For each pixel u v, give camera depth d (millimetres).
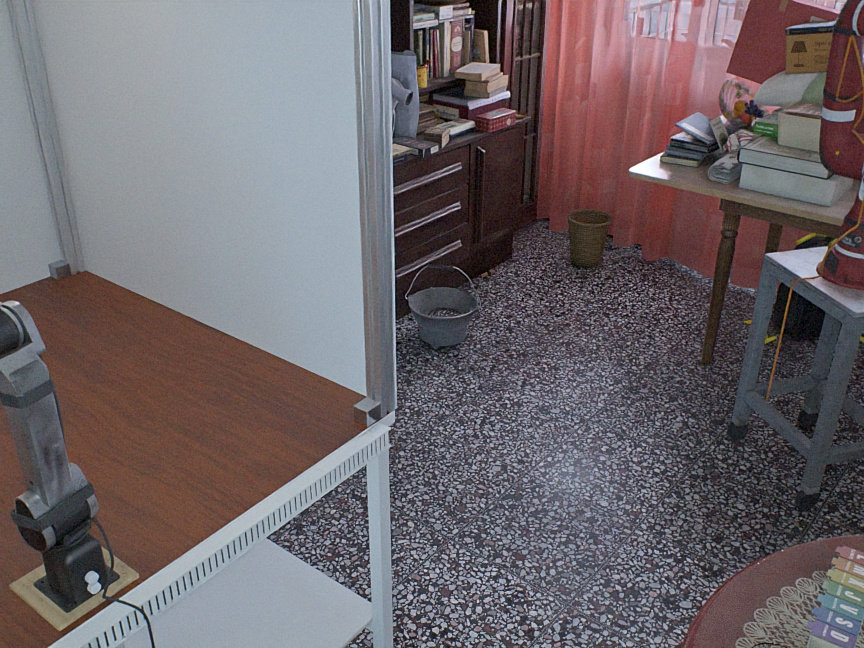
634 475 2808
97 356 1893
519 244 4508
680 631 2237
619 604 2317
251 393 1765
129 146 1948
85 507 1241
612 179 4394
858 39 2369
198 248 1930
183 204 1903
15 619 1235
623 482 2776
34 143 2117
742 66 3486
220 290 1938
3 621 1232
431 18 3643
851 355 2397
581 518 2621
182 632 1934
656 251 4268
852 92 2426
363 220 1515
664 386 3289
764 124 3116
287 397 1752
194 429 1652
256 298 1865
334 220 1620
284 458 1573
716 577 2408
